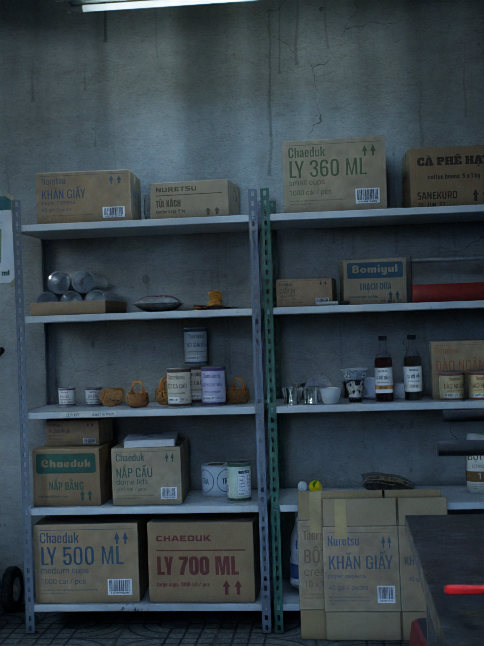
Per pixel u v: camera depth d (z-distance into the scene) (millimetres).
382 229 4438
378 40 4438
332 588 3958
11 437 4613
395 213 3996
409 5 4424
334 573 3966
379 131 4438
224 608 4069
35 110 4598
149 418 4546
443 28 4409
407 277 4427
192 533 4105
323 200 4064
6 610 4430
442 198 4051
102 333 4568
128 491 4148
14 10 4607
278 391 4486
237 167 4503
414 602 3917
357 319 4450
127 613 4404
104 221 4118
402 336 4430
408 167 4086
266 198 4045
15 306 4609
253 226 4050
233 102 4505
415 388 4092
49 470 4187
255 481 4498
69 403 4409
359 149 4044
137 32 4549
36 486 4195
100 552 4145
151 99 4543
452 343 4113
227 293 4509
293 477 4480
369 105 4443
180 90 4529
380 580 3943
